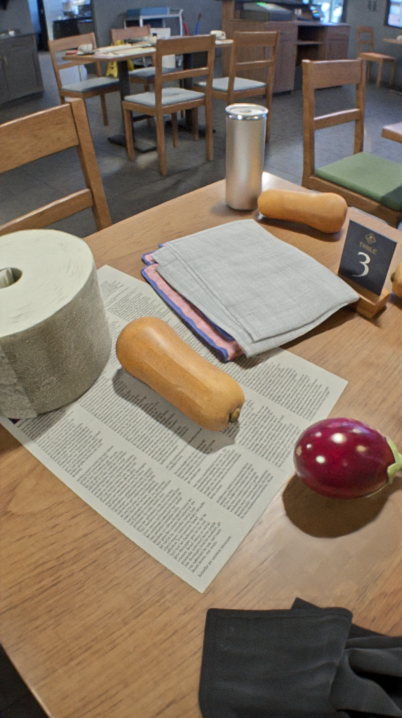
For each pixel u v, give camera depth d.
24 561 0.276
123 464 0.334
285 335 0.413
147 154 2.784
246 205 0.610
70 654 0.231
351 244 0.434
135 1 4.955
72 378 0.363
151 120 3.234
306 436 0.284
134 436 0.353
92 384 0.393
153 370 0.350
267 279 0.467
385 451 0.274
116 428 0.359
